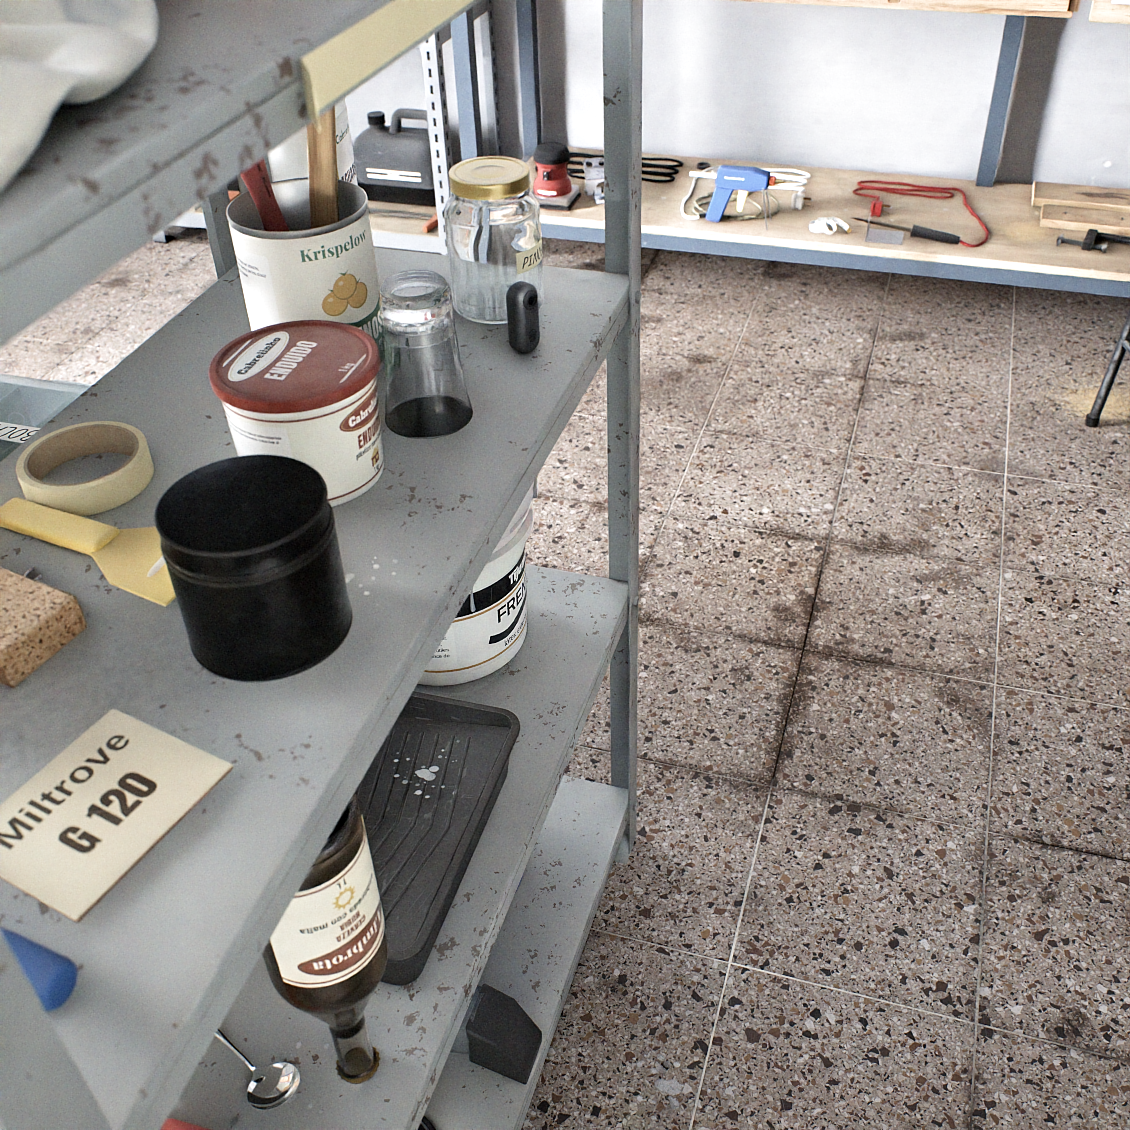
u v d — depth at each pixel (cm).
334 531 71.8
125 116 44.0
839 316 284.8
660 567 212.9
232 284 115.3
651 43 297.0
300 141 103.3
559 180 280.9
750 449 241.4
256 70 48.0
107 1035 54.4
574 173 301.3
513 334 101.3
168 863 61.8
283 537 67.2
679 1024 144.4
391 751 113.3
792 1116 135.2
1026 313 283.3
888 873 160.6
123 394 99.6
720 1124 134.7
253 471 72.4
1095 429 243.3
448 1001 97.1
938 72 281.2
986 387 257.5
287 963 77.1
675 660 194.1
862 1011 145.0
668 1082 138.8
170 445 93.2
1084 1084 136.9
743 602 204.8
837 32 282.6
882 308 287.6
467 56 262.5
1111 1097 135.6
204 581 67.6
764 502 227.2
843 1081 138.2
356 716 69.7
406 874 101.0
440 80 278.6
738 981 148.7
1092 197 275.2
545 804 114.4
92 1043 54.1
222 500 70.1
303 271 92.0
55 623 73.7
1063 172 286.2
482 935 101.8
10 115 37.5
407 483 88.1
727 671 191.8
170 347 105.7
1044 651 193.1
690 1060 140.8
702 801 171.2
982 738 178.9
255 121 48.2
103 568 80.1
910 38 278.6
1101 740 177.8
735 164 302.9
